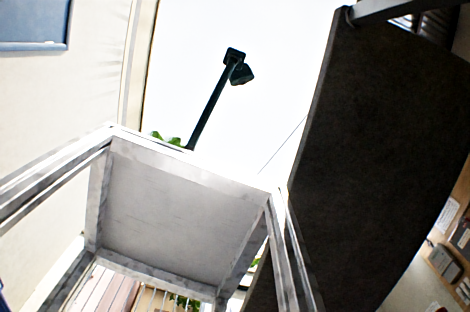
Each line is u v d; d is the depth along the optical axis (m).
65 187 2.231
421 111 0.522
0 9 1.013
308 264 0.316
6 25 1.101
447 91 0.497
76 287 0.497
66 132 2.090
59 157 0.336
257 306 0.775
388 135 0.549
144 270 0.604
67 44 1.749
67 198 2.296
